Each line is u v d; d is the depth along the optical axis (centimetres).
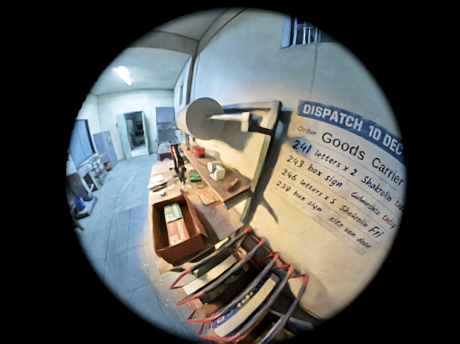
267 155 40.4
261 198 54.9
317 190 29.4
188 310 33.2
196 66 77.3
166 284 49.6
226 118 33.1
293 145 33.2
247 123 24.0
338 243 22.5
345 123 16.2
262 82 32.8
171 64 101.1
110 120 140.0
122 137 196.2
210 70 58.3
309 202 32.7
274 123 31.9
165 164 126.6
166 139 277.7
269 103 30.6
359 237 15.0
